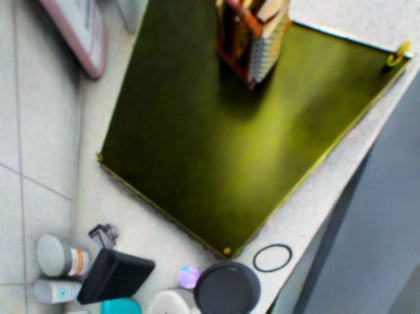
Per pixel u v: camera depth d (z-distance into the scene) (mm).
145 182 229
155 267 283
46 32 218
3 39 192
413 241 483
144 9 183
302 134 148
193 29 168
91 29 216
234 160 176
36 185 276
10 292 309
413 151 450
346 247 551
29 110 234
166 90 192
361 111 130
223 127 174
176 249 258
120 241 306
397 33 130
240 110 165
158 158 213
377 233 512
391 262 512
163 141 206
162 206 225
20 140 239
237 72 157
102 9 231
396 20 129
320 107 140
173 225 252
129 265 210
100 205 310
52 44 227
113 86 248
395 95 137
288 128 152
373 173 490
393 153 466
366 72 125
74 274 337
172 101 191
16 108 223
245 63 156
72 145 298
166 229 258
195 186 200
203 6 161
